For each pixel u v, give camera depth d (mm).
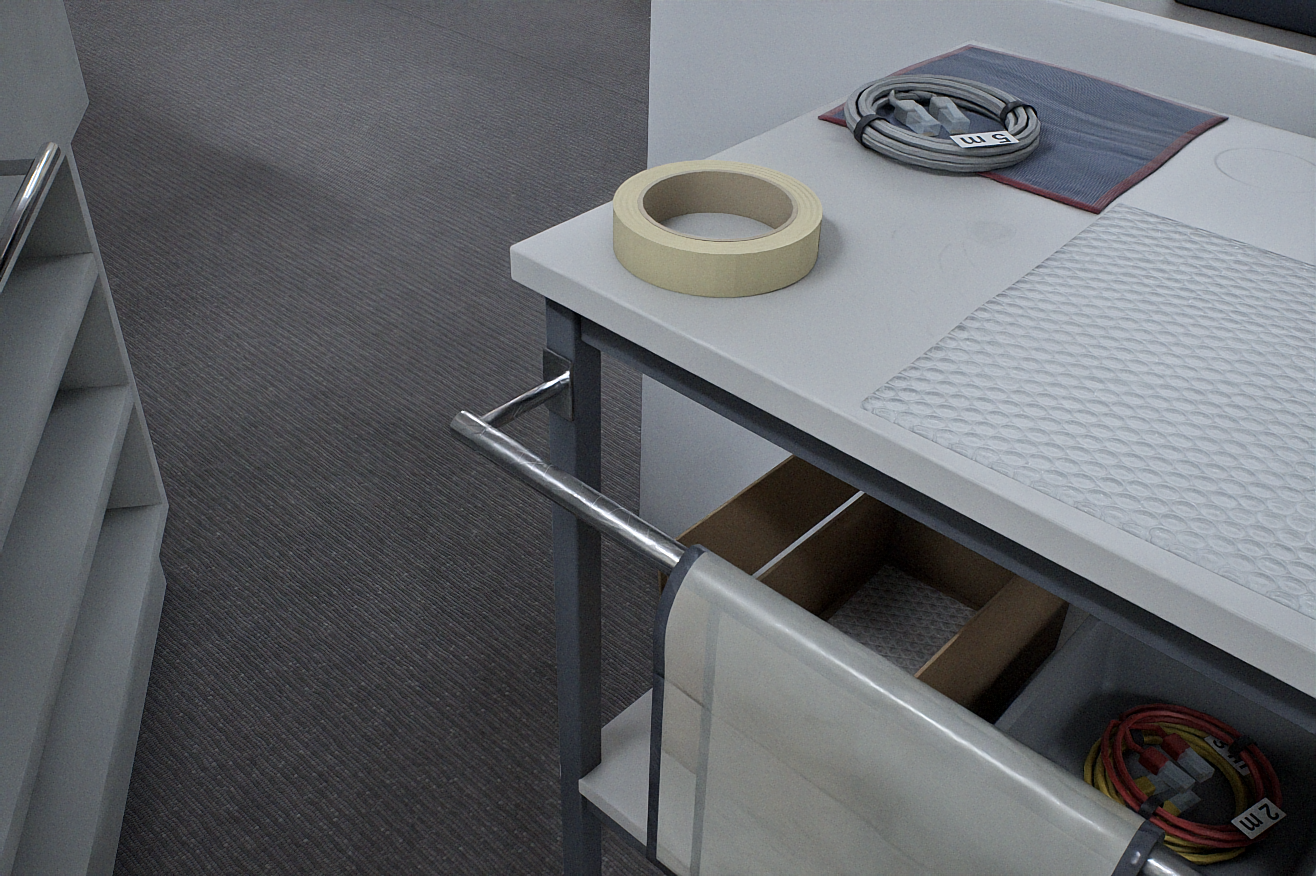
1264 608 435
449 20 3036
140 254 2065
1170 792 868
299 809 1198
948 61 859
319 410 1724
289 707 1299
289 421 1702
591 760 869
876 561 1045
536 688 1328
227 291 1976
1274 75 812
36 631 978
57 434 1183
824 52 1046
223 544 1499
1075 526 468
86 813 1029
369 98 2628
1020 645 893
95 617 1208
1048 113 790
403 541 1511
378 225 2168
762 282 597
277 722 1283
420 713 1297
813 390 537
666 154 1226
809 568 947
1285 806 861
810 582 959
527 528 1536
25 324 1061
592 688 826
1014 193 699
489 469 1628
